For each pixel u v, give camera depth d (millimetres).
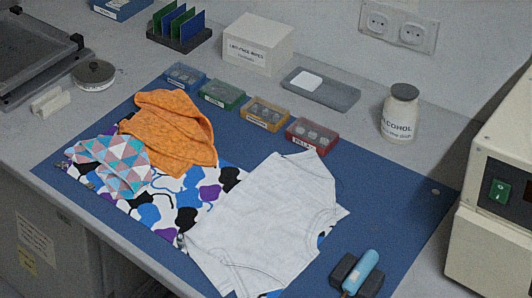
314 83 1536
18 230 1844
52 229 1699
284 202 1253
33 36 1765
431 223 1212
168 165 1350
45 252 1778
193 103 1489
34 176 1362
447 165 1330
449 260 1087
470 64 1398
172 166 1347
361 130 1424
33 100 1578
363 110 1478
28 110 1547
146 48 1737
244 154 1376
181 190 1297
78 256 1656
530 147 986
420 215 1227
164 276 1144
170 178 1326
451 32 1396
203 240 1186
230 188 1295
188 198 1279
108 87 1597
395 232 1197
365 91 1534
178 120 1433
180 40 1699
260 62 1592
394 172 1316
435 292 1102
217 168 1342
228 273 1130
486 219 1036
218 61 1667
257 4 1706
